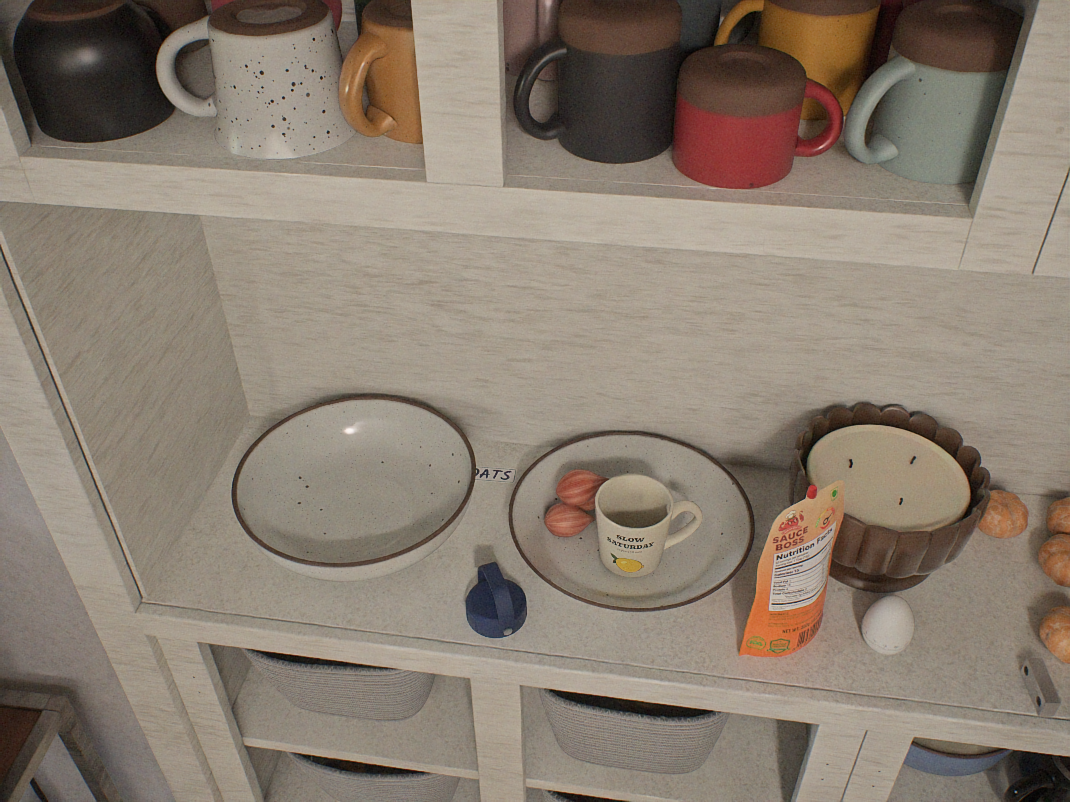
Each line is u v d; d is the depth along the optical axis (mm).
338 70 727
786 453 1195
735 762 1231
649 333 1116
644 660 1007
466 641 1028
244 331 1211
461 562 1109
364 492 1179
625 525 1117
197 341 1136
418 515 1147
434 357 1189
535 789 1451
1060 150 609
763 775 1218
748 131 652
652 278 1070
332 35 715
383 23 692
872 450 1090
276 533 1120
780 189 680
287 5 726
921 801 1189
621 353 1140
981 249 659
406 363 1202
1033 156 614
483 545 1127
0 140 730
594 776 1220
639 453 1197
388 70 705
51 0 739
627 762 1194
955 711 957
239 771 1283
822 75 737
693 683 985
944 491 1041
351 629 1045
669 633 1031
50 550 1050
